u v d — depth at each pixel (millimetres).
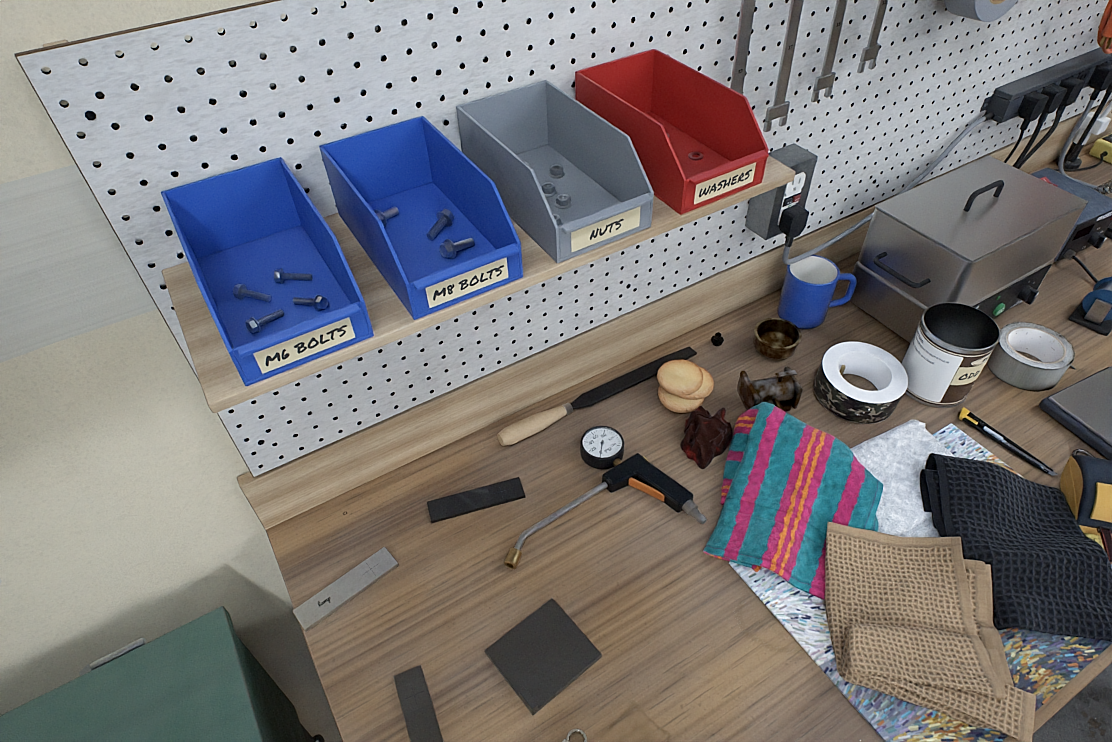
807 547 874
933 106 1155
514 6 680
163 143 592
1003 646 800
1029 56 1215
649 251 1003
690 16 794
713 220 1036
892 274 1072
